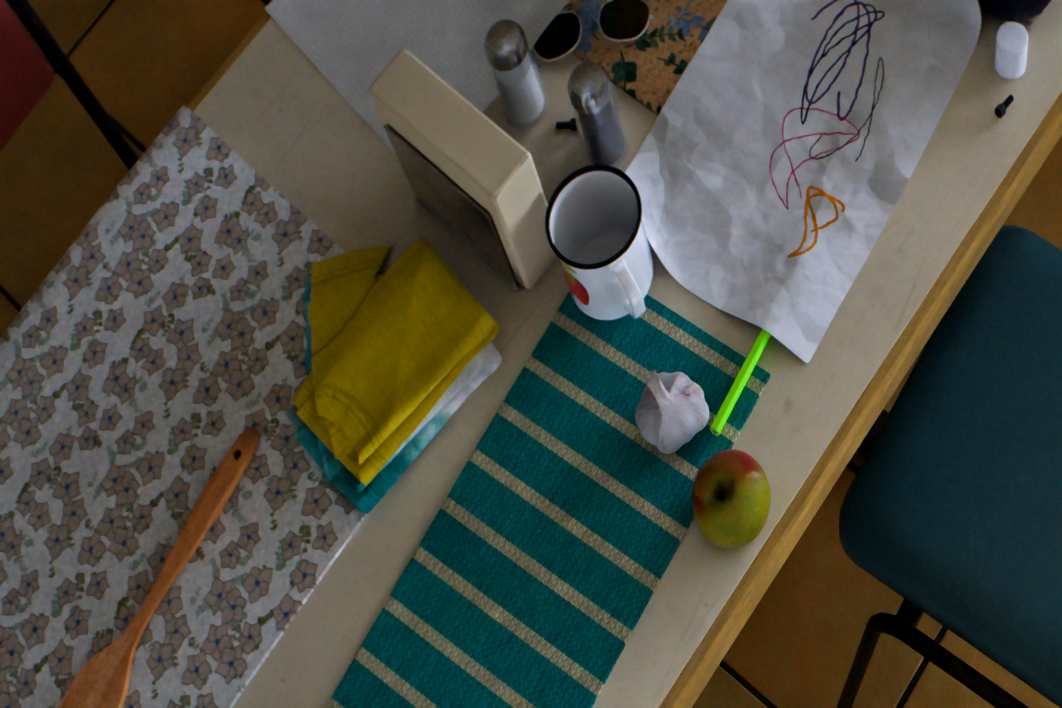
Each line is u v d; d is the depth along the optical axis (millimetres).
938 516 1471
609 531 1132
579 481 1146
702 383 1173
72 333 1191
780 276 1198
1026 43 1247
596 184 1161
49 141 2179
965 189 1236
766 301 1189
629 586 1118
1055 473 1489
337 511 1139
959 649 1903
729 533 1100
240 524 1135
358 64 1284
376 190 1240
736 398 1160
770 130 1255
